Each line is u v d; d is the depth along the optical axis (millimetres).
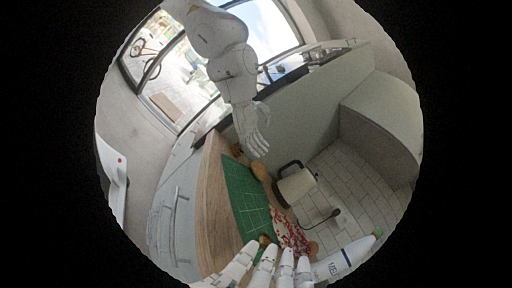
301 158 625
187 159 377
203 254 67
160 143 833
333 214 331
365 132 355
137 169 446
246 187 278
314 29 661
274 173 626
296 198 421
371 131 309
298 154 587
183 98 1779
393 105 208
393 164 195
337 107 473
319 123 494
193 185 225
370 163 384
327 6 332
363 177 381
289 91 350
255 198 275
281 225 260
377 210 204
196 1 51
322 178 549
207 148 263
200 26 84
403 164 124
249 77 167
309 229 348
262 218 225
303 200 527
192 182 237
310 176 430
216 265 55
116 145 295
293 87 345
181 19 72
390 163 217
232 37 121
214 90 3378
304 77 331
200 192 158
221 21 82
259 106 268
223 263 64
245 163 402
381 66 385
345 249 84
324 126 522
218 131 375
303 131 489
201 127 463
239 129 235
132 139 495
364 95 366
